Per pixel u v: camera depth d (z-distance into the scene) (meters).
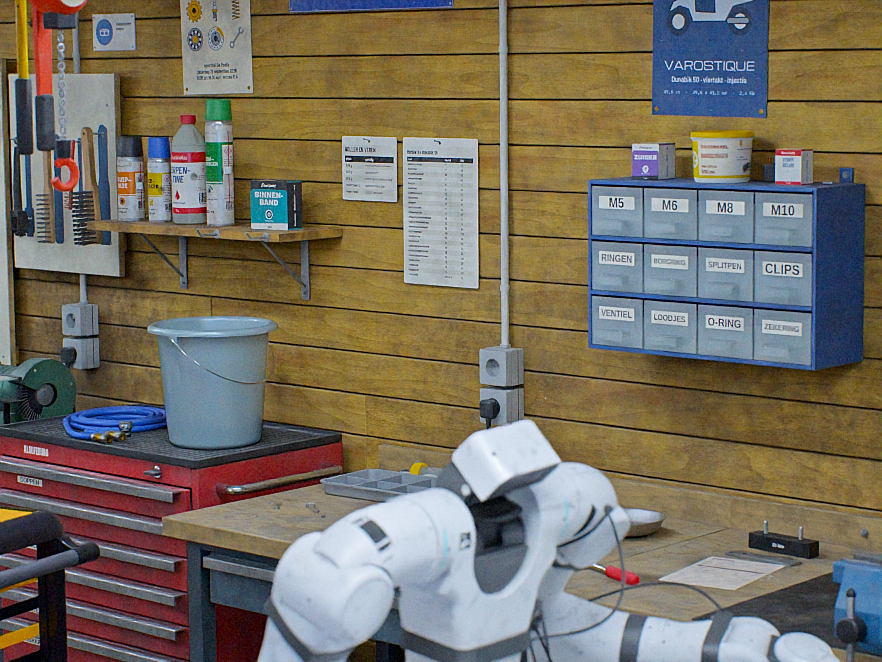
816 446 4.213
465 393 4.800
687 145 4.344
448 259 4.783
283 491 4.889
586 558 2.808
